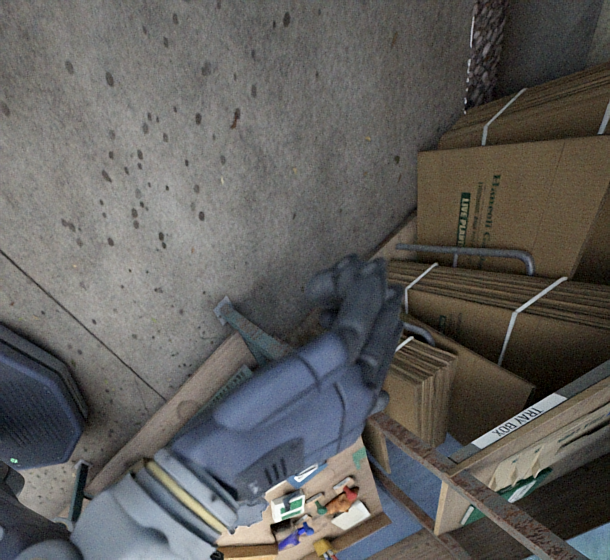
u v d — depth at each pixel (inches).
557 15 25.61
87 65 23.44
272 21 24.47
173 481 4.36
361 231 38.81
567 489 30.83
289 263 39.13
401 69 28.77
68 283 33.65
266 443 4.44
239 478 4.64
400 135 32.55
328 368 3.77
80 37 22.44
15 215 28.41
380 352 4.30
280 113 28.57
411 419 32.55
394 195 36.79
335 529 40.55
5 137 24.85
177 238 33.53
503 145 23.52
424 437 35.53
